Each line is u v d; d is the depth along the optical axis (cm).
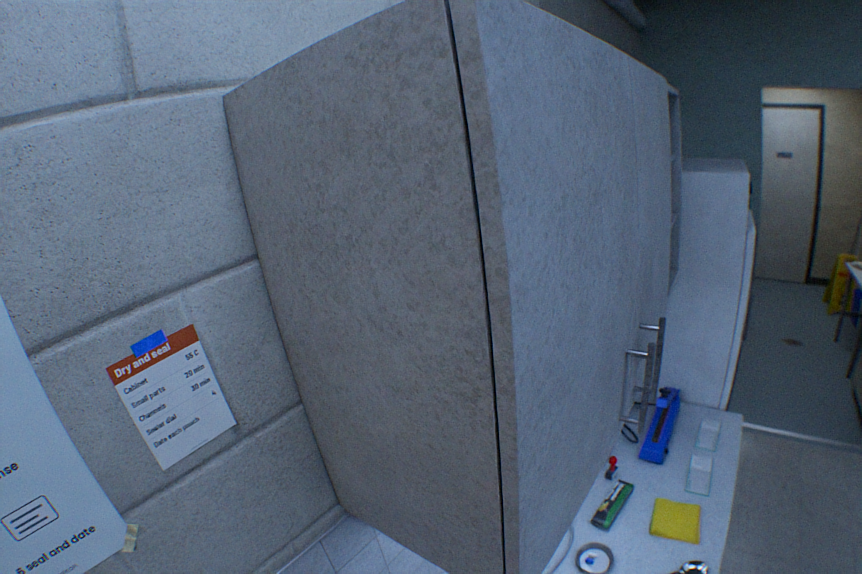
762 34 143.4
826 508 150.3
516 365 28.7
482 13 20.6
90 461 33.5
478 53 21.3
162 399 39.4
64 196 29.7
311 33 46.7
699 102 178.9
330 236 36.1
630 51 169.4
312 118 31.9
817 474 171.2
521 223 26.6
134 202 35.0
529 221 27.4
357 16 51.5
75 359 32.1
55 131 27.9
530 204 27.3
